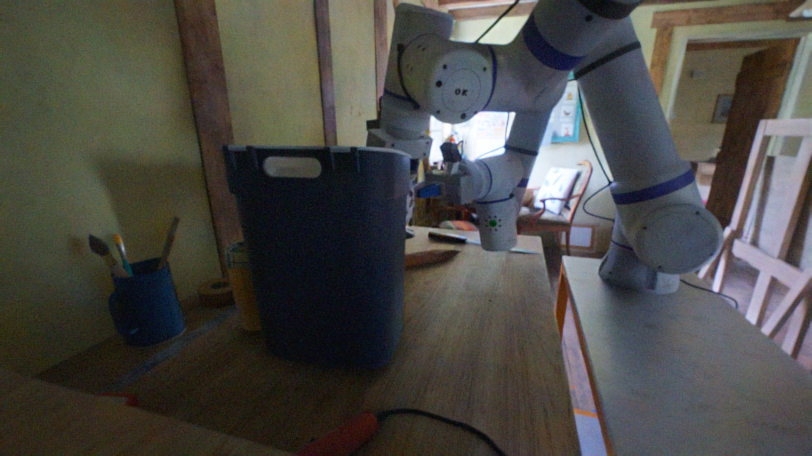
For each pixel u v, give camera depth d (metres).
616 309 0.857
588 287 0.975
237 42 0.924
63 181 0.593
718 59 4.687
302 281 0.521
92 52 0.617
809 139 1.275
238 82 0.939
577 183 3.169
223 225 0.922
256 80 1.001
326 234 0.485
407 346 0.651
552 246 3.849
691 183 0.734
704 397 0.577
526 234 3.892
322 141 1.367
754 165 1.527
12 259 0.541
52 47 0.565
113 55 0.649
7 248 0.534
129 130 0.687
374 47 1.757
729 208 3.678
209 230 0.890
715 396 0.579
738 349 0.702
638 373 0.633
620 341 0.728
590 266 1.123
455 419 0.488
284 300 0.541
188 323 0.727
